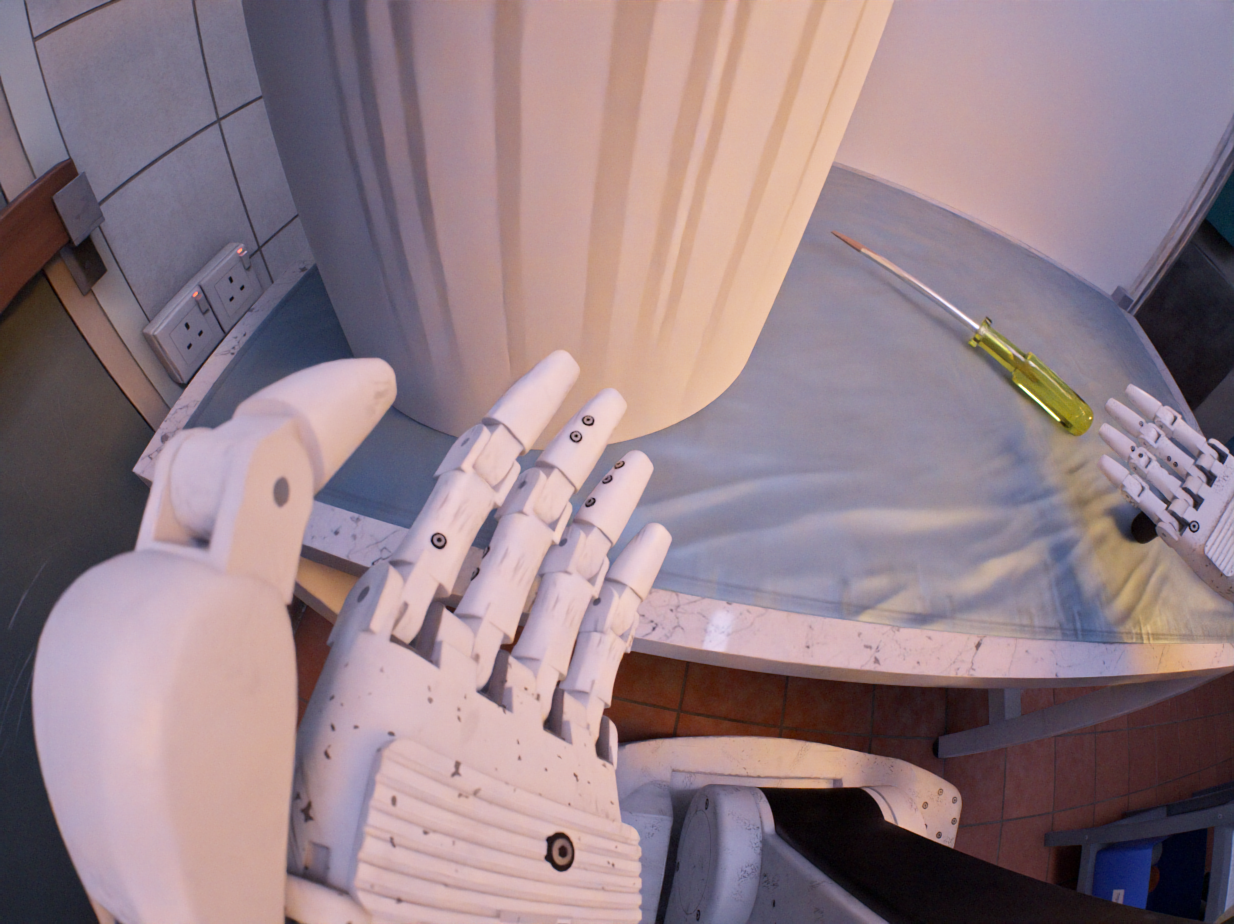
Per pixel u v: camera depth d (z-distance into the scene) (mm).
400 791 55
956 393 300
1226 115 196
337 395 53
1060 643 199
